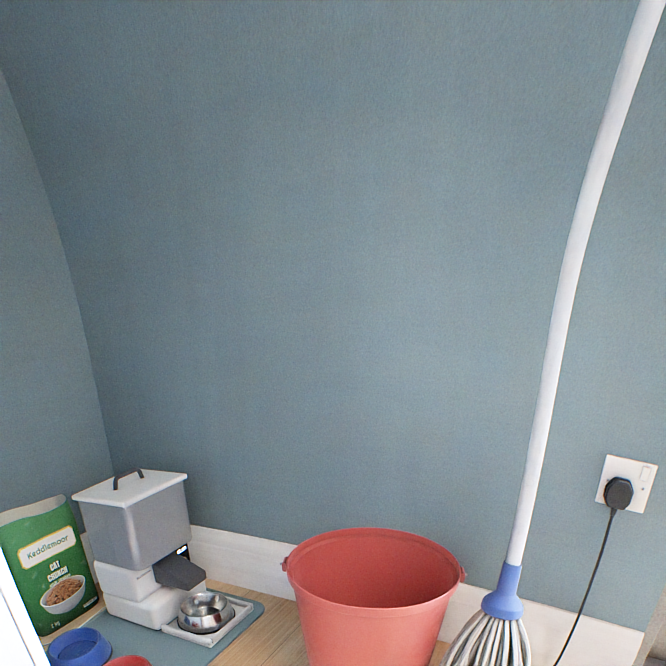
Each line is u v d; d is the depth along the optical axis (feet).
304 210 2.180
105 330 3.166
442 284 2.141
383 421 2.760
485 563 3.020
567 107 1.623
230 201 2.297
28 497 3.350
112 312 3.047
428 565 2.871
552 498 2.573
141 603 3.422
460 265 2.051
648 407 2.052
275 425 3.092
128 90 2.221
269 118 2.019
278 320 2.625
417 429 2.699
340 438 2.952
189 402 3.262
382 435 2.818
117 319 3.067
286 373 2.826
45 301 2.913
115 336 3.164
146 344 3.102
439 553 2.788
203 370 3.052
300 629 3.577
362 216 2.092
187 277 2.670
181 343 2.987
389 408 2.693
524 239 1.877
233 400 3.105
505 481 2.647
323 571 2.986
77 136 2.452
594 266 1.825
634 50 1.351
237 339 2.810
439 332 2.300
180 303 2.801
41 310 2.911
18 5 2.272
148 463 3.793
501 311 2.102
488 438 2.542
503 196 1.821
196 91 2.092
